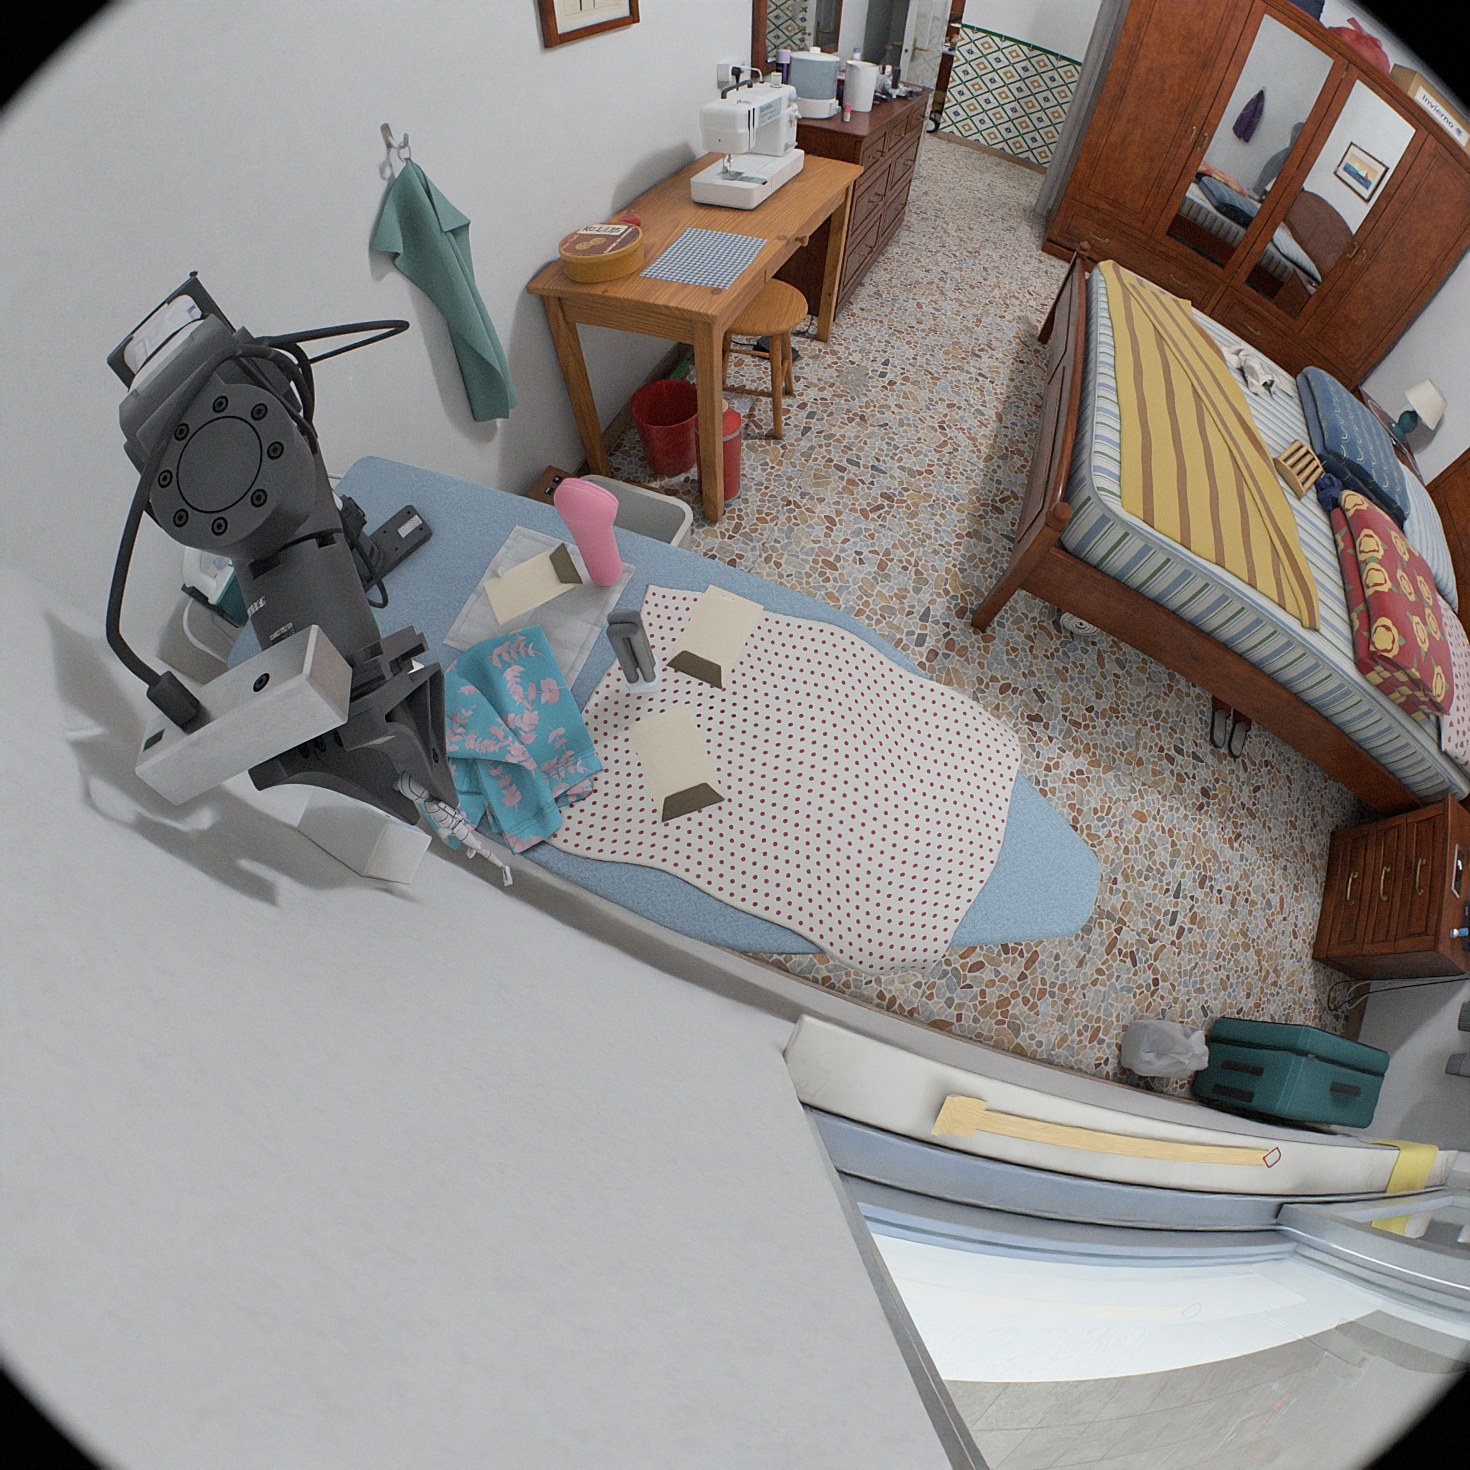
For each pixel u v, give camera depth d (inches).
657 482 68.96
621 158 40.08
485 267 35.86
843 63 60.69
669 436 61.79
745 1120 9.11
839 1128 15.21
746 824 23.24
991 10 62.39
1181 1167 14.12
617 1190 5.09
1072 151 75.01
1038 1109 15.23
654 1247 4.22
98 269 9.96
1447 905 31.57
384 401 34.93
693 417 60.39
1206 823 57.68
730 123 35.08
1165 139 50.82
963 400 74.22
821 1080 15.71
